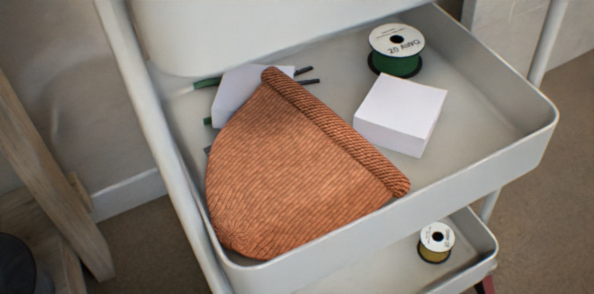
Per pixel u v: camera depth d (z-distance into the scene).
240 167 0.564
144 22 0.250
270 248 0.522
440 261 0.822
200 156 0.620
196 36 0.249
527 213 0.989
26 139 0.661
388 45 0.680
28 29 0.702
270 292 0.472
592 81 1.241
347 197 0.548
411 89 0.628
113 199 1.010
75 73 0.793
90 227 0.885
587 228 0.954
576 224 0.962
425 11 0.707
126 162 0.976
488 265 0.755
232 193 0.549
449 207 0.530
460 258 0.825
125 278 0.945
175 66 0.264
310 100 0.585
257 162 0.567
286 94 0.591
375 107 0.610
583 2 1.124
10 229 0.791
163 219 1.034
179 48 0.254
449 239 0.805
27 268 0.669
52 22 0.715
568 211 0.984
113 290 0.929
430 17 0.702
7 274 0.663
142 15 0.247
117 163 0.967
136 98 0.332
